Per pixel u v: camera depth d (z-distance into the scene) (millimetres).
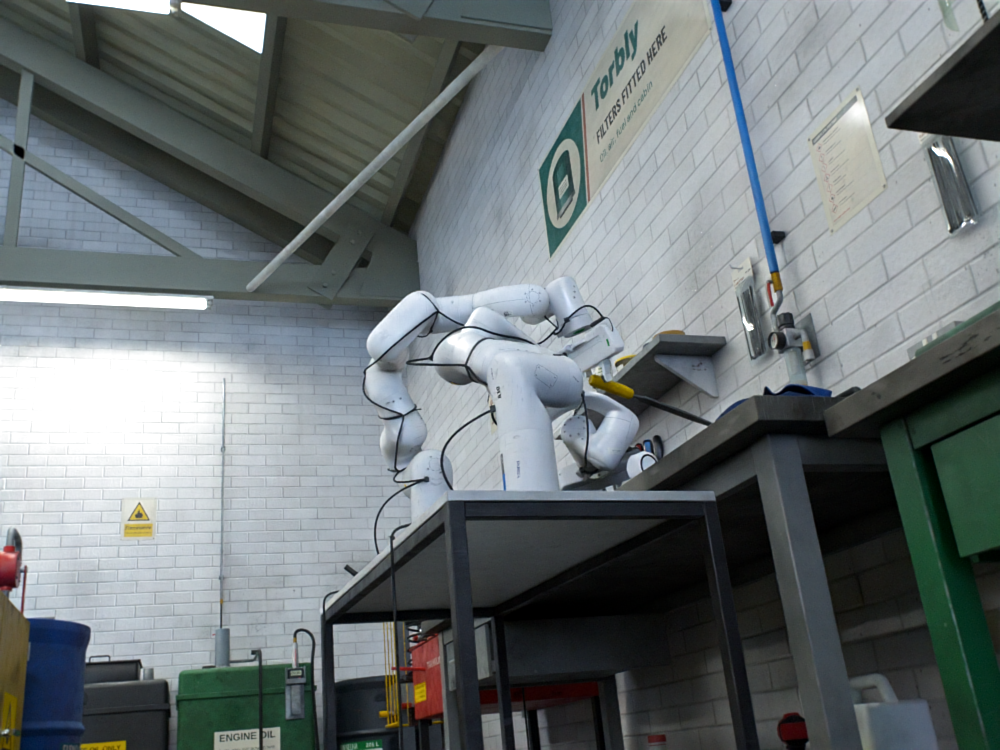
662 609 2988
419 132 5942
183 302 6245
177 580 6105
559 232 4199
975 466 1174
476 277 5419
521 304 2199
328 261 6609
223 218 7147
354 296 6591
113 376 6472
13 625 2460
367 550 6528
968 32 1996
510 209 4866
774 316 2554
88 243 6771
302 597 6288
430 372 6403
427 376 6481
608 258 3701
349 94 6189
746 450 1511
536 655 2801
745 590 2738
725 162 2900
